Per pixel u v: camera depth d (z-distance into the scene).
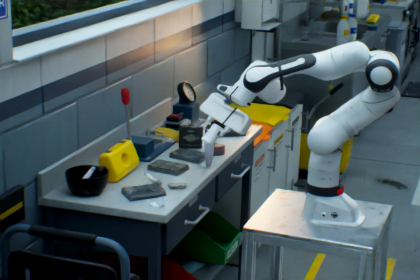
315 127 2.794
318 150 2.752
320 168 2.845
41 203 2.697
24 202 2.585
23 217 2.589
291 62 2.733
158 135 3.255
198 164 3.064
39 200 2.696
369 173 5.389
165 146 3.225
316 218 2.882
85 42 2.892
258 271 3.947
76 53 2.838
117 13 3.335
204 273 3.297
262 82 2.735
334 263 4.063
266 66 2.755
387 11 7.062
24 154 2.594
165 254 2.684
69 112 2.840
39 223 2.741
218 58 4.335
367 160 5.651
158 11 3.525
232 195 3.887
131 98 3.330
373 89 2.701
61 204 2.676
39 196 2.692
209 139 2.859
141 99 3.422
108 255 3.110
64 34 2.902
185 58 3.864
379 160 5.661
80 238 2.232
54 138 2.762
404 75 8.013
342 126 2.759
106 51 3.060
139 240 2.664
